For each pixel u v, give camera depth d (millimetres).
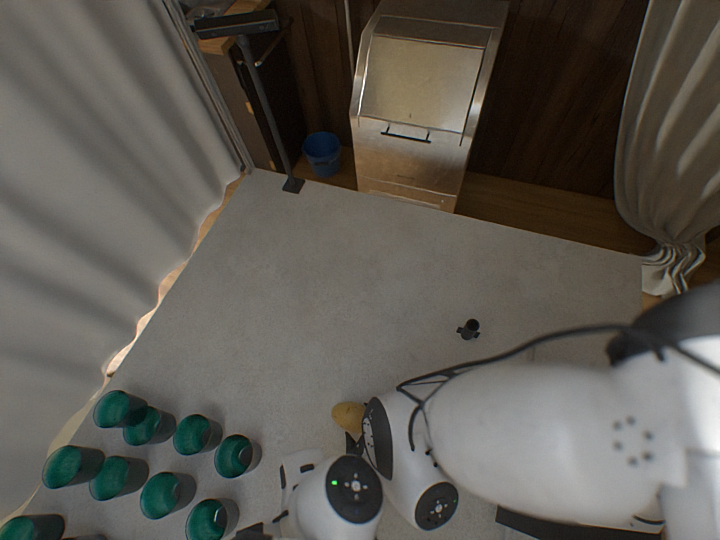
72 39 642
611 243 1873
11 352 673
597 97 1563
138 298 918
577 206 2001
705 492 179
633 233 1893
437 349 874
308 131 2350
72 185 701
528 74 1578
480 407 254
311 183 1166
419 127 1325
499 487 237
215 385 868
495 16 1289
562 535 664
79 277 765
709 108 1229
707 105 1230
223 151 1092
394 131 1381
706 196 1472
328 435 797
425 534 699
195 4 1687
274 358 891
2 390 675
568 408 204
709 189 1445
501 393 243
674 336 211
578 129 1718
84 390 843
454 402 288
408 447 472
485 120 1843
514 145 1915
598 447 192
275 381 863
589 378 217
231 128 1050
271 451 789
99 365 882
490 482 243
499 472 231
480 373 288
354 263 1008
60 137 647
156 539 725
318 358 883
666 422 199
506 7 1313
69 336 783
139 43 767
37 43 599
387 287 965
